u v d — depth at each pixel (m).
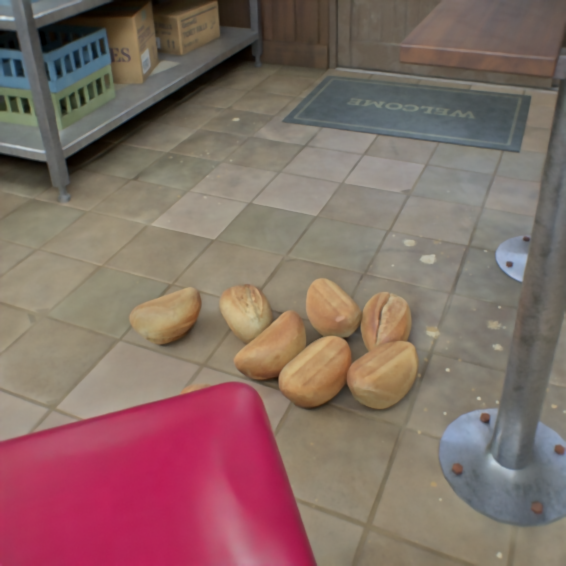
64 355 1.275
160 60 2.378
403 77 2.588
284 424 1.110
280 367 1.153
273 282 1.456
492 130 2.108
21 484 0.424
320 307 1.255
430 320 1.328
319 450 1.062
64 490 0.418
